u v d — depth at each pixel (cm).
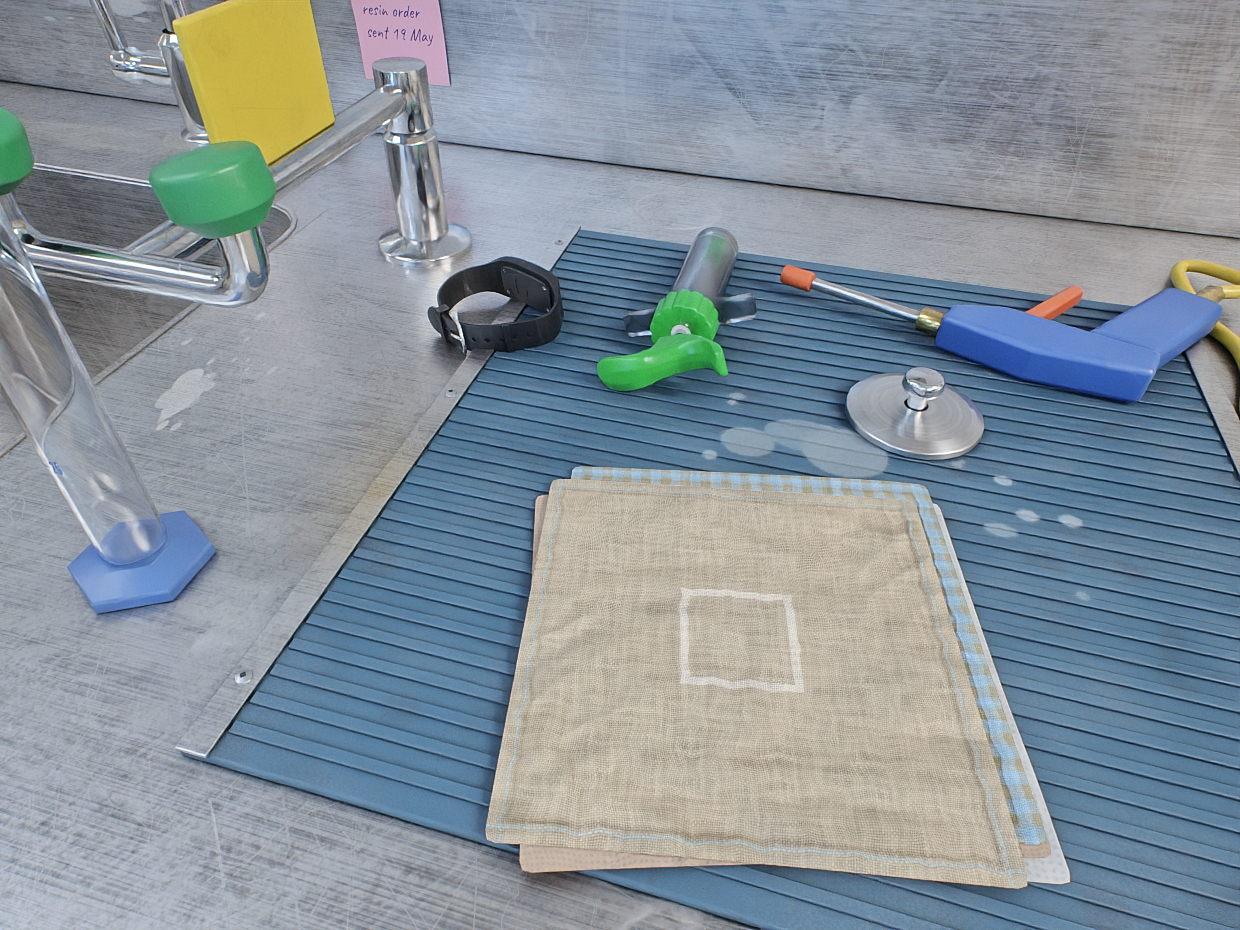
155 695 29.7
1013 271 54.9
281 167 39.1
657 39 60.7
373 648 30.8
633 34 60.9
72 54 75.2
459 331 45.0
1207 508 37.1
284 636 30.9
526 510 36.4
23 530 35.6
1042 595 33.1
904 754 27.3
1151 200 58.7
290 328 48.1
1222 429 41.4
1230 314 51.1
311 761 27.4
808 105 60.7
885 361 45.7
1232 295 49.6
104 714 29.1
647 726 27.9
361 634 31.0
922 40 56.2
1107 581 33.8
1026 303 50.9
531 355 45.7
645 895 24.8
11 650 31.0
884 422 40.2
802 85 60.0
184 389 43.4
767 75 60.2
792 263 54.0
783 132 62.4
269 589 33.4
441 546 34.5
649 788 26.2
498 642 30.9
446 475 38.1
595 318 48.7
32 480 38.0
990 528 36.1
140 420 41.4
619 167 67.3
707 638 30.6
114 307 71.7
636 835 25.1
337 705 28.9
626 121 65.1
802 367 45.0
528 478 38.0
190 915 24.2
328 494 37.6
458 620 31.8
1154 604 33.1
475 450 39.4
